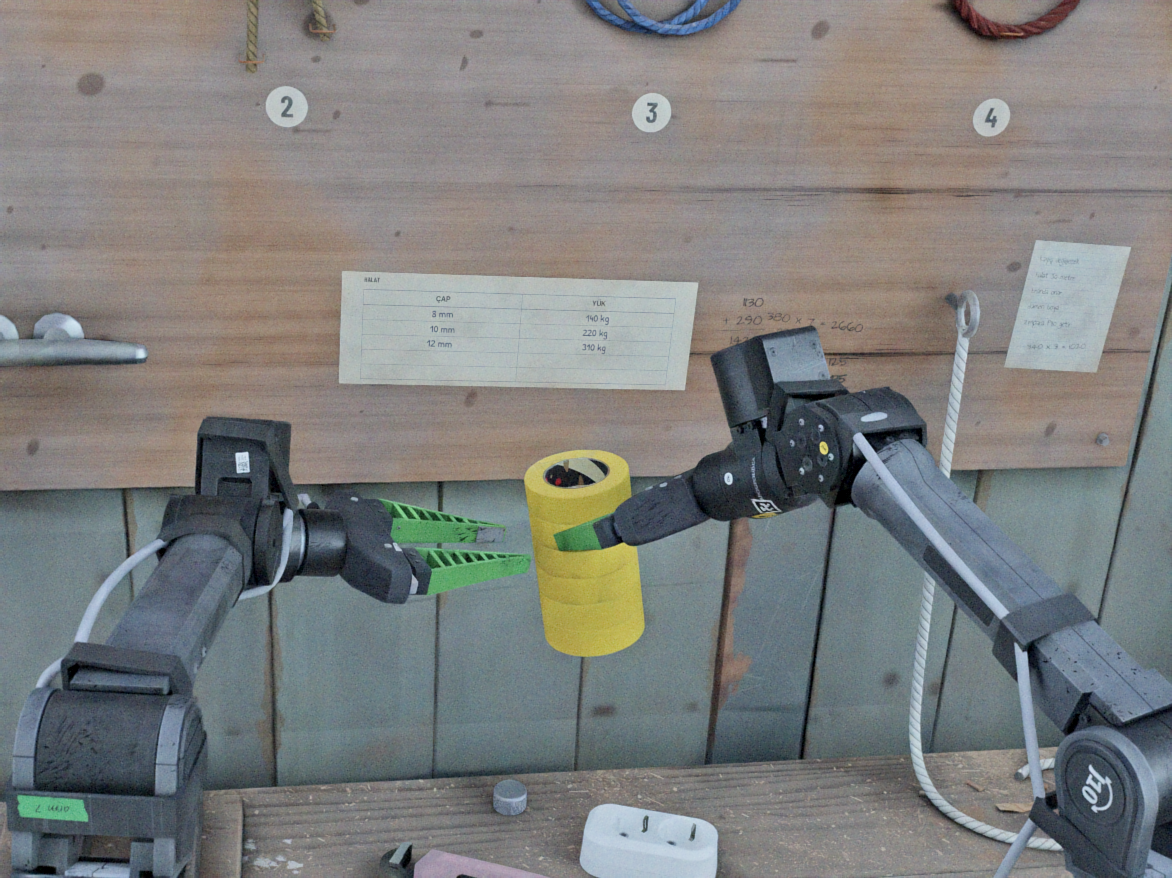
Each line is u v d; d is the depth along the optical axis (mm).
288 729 1568
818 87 1358
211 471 1155
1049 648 922
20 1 1232
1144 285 1485
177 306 1352
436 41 1293
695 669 1614
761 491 1116
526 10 1293
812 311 1444
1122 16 1373
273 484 1178
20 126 1271
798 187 1393
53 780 835
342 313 1376
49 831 835
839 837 1520
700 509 1174
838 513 1563
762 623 1602
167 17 1253
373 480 1448
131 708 847
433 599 1532
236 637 1517
